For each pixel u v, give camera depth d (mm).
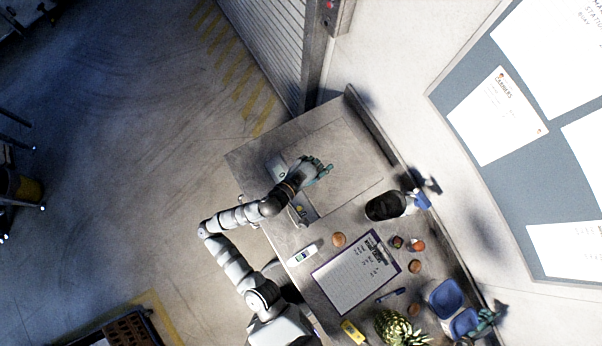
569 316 507
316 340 507
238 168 1098
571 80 314
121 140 2028
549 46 323
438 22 545
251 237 1905
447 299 884
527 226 556
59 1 2458
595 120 301
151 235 1864
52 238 1788
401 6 618
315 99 1608
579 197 385
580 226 400
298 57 1347
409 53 702
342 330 964
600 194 336
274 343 655
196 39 2298
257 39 1862
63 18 2374
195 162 2015
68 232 1814
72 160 1963
